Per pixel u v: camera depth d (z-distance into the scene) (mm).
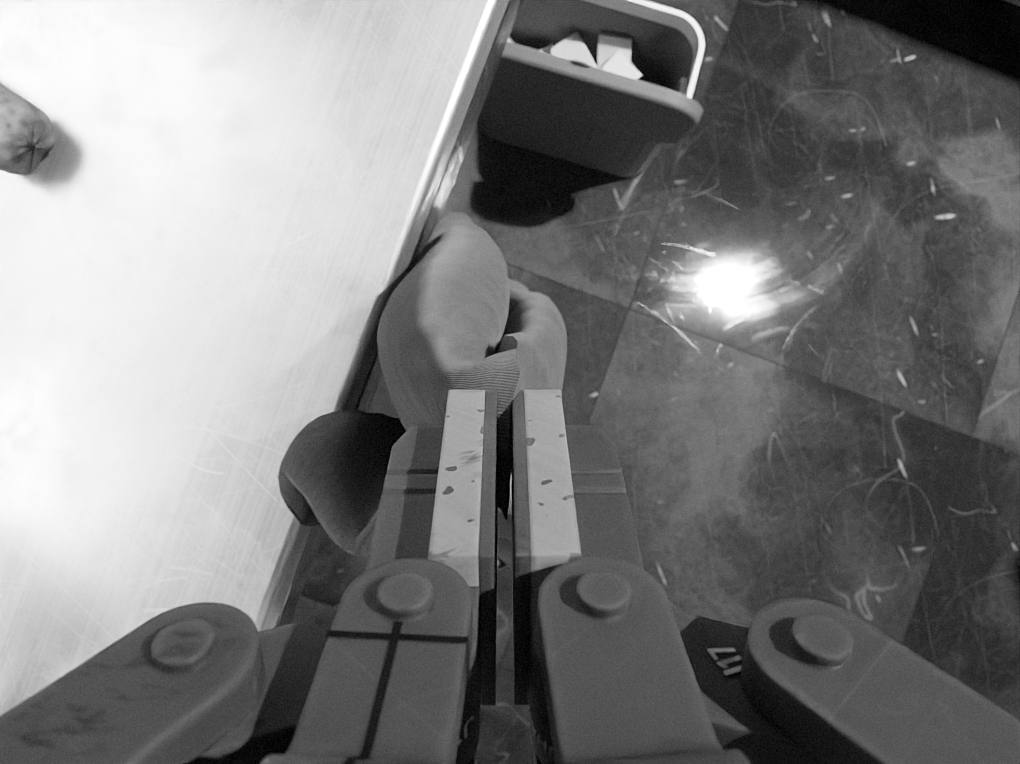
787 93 1304
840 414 1287
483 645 86
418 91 296
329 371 291
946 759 59
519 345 129
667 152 1294
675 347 1282
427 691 64
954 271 1303
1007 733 61
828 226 1298
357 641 69
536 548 81
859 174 1303
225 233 291
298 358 291
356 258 293
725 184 1295
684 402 1279
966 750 60
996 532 1289
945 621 1280
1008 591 1286
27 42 291
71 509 286
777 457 1281
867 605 1277
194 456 288
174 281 290
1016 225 1309
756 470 1279
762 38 1306
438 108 296
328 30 295
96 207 290
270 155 293
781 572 1274
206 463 288
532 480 92
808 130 1303
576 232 1284
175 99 293
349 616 71
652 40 1146
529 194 1283
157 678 65
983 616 1283
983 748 60
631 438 1274
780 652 68
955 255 1304
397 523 91
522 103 1039
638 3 1056
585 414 1273
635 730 61
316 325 291
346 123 294
